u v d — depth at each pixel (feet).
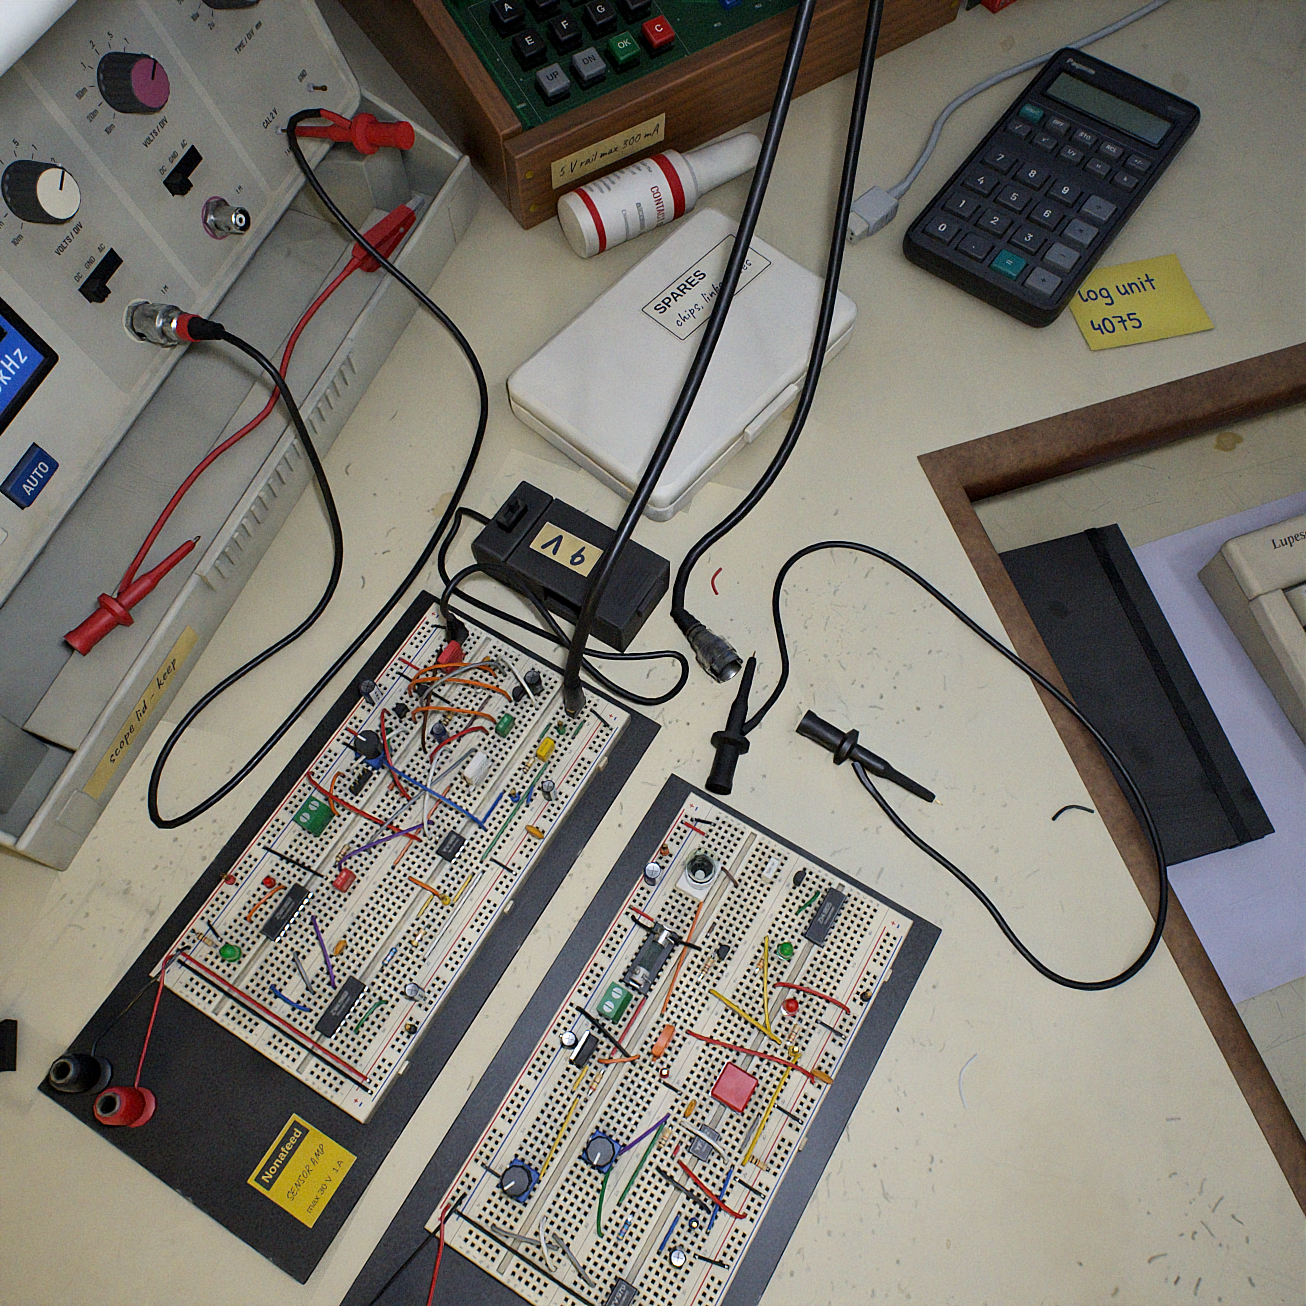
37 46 1.193
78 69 1.238
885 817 1.390
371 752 1.322
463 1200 1.175
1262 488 1.937
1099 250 1.696
